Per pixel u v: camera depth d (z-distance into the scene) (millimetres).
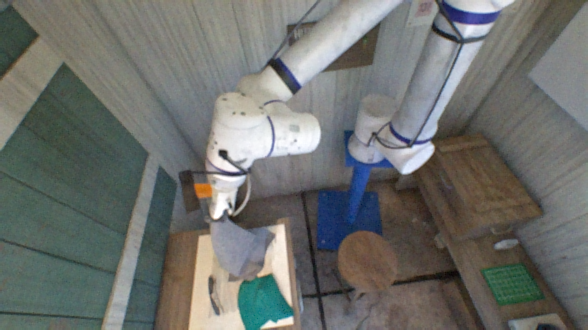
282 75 605
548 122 1177
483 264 1369
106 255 743
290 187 2125
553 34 1101
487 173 1376
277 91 617
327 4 980
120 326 741
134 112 1022
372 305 1691
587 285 1113
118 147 863
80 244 662
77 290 634
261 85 614
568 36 918
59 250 603
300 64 602
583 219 1090
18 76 556
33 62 595
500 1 505
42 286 553
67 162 659
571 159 1103
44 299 553
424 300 1686
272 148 529
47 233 581
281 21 1010
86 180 711
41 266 557
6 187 512
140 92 1086
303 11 990
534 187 1293
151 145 1112
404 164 936
